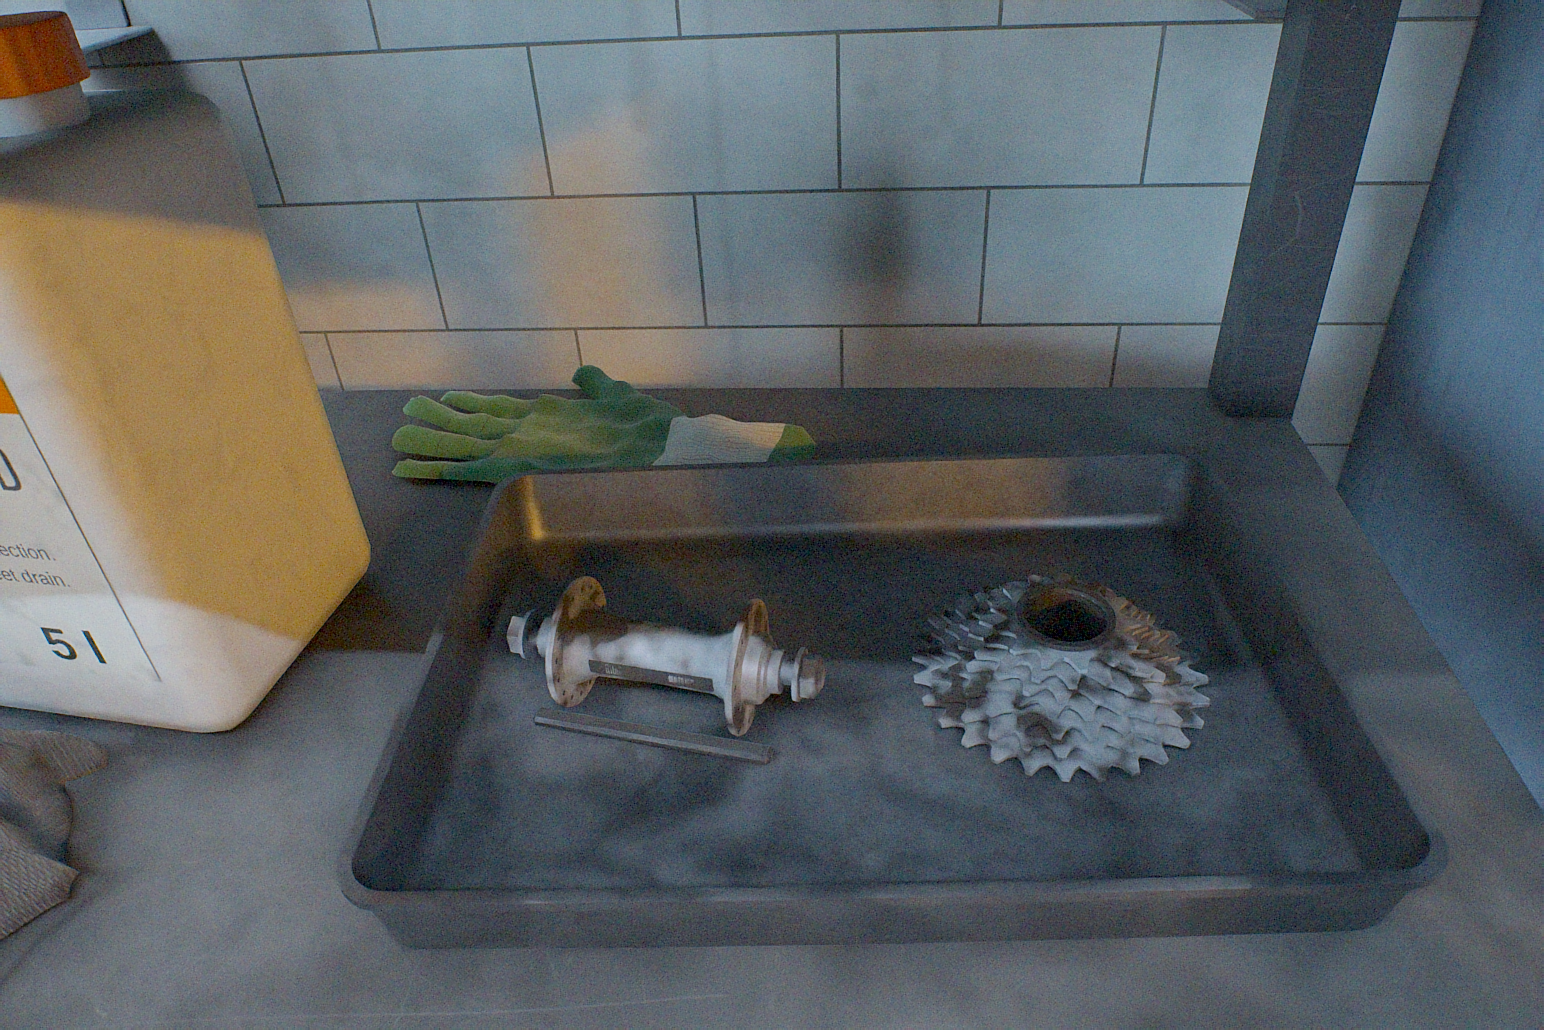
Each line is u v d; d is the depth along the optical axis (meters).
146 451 0.353
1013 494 0.506
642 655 0.396
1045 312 0.729
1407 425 0.680
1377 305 0.705
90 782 0.404
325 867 0.367
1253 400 0.589
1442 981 0.311
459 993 0.324
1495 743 0.387
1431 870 0.298
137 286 0.344
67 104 0.329
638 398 0.617
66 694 0.411
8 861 0.345
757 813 0.376
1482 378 0.594
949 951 0.329
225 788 0.399
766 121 0.669
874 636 0.452
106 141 0.333
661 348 0.771
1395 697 0.409
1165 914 0.313
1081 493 0.505
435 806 0.381
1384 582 0.468
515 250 0.735
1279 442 0.571
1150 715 0.384
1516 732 0.558
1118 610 0.408
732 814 0.376
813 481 0.504
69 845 0.379
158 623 0.377
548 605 0.481
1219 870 0.346
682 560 0.504
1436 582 0.642
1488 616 0.586
